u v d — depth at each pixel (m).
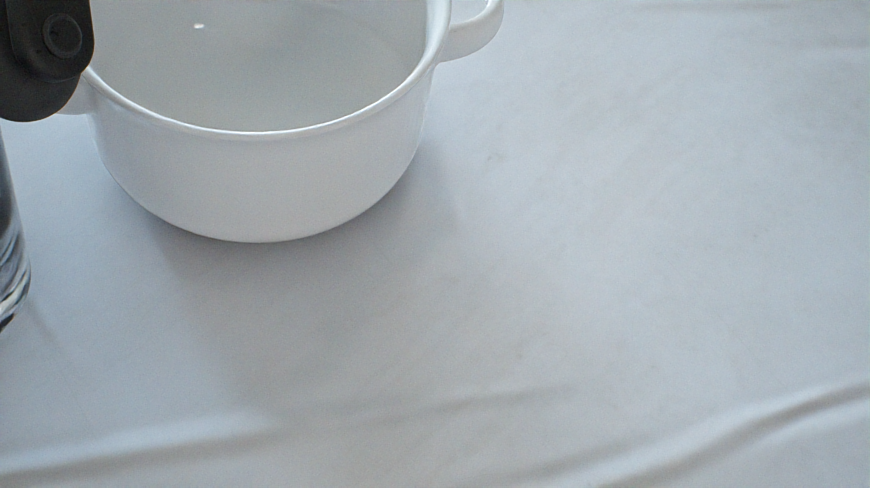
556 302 0.479
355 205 0.470
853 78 0.559
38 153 0.500
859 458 0.451
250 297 0.469
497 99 0.535
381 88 0.522
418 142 0.490
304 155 0.434
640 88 0.546
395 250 0.487
